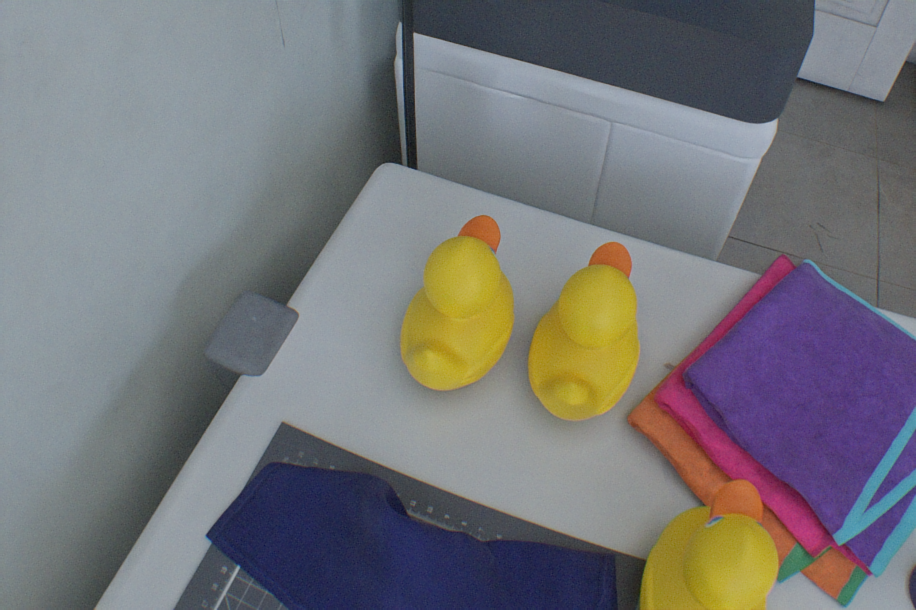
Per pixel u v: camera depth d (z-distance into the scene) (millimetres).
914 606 323
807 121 1852
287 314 443
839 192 1675
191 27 422
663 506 369
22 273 333
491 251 395
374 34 684
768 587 272
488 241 407
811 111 1881
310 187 642
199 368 530
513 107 593
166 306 469
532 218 513
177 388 504
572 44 529
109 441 433
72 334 380
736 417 379
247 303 446
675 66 509
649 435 386
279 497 356
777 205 1638
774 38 475
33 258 339
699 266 489
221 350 421
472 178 674
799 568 337
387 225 502
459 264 379
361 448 387
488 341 403
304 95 586
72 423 393
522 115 596
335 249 485
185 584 322
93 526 430
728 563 272
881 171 1731
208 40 443
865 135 1824
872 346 421
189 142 452
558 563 335
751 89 498
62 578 405
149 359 462
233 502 353
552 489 375
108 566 455
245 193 537
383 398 410
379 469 376
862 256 1537
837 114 1878
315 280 466
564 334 400
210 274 516
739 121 527
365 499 334
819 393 395
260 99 523
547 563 337
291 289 658
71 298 374
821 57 1893
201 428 552
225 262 533
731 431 380
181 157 448
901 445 371
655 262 490
